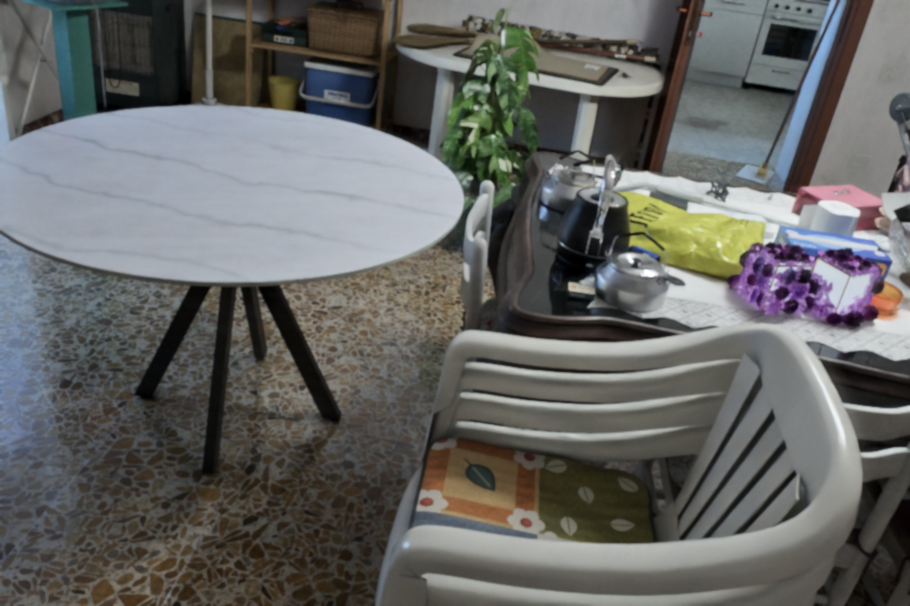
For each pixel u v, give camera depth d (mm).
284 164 2159
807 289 1621
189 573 1862
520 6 4498
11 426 2225
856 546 1584
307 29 4449
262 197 1942
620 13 4444
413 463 2300
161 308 2867
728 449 1176
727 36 7319
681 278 1737
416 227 1897
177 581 1838
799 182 4732
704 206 2163
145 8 4334
